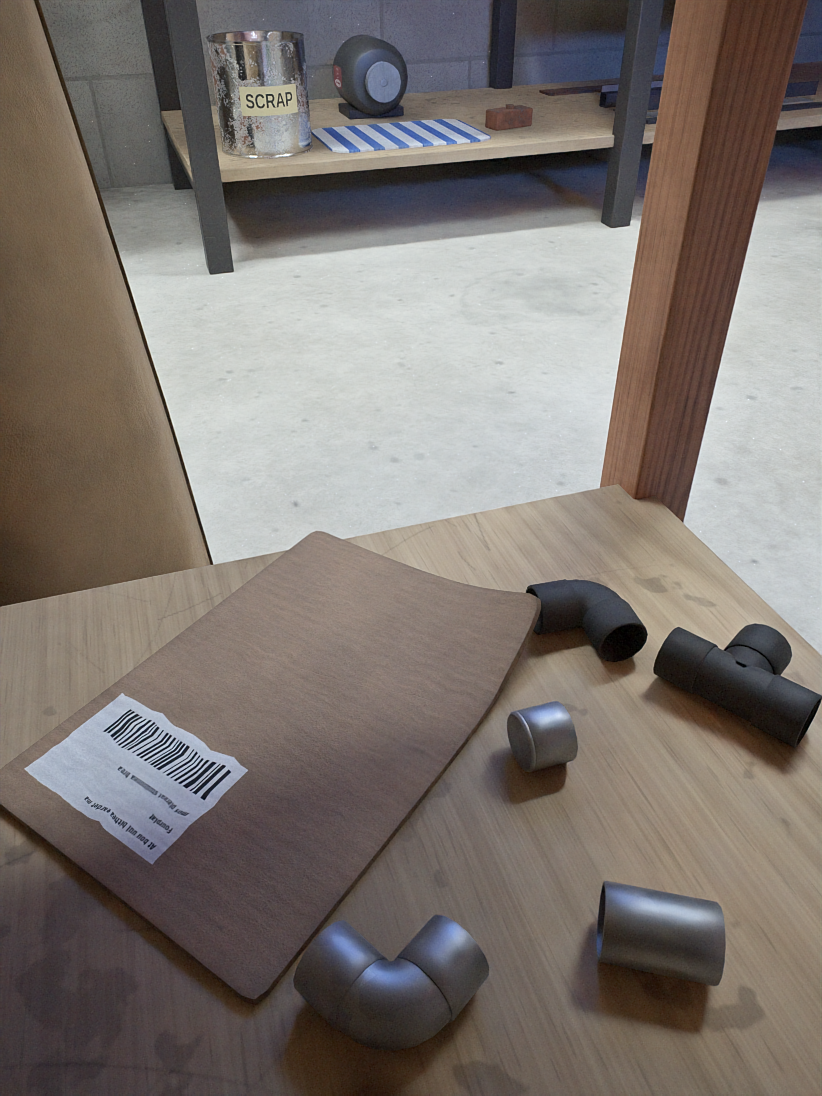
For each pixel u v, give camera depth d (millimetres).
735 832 315
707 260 417
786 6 359
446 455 890
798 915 290
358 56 1543
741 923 287
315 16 1739
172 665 384
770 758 343
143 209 1668
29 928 289
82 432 464
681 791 330
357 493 832
